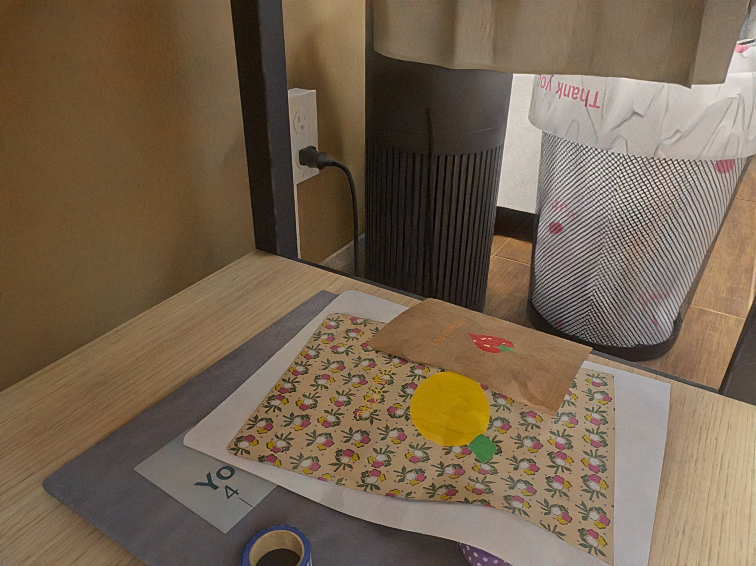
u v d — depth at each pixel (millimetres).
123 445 437
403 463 422
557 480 412
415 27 590
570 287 906
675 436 472
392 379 501
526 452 434
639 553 379
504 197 1197
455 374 500
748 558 381
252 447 430
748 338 487
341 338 551
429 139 784
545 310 985
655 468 437
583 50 534
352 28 882
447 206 853
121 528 377
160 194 658
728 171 762
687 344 962
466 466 417
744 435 475
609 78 713
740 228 1357
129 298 660
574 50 539
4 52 488
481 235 908
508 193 1189
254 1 589
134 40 583
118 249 630
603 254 856
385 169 856
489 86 788
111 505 392
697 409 500
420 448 436
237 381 501
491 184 881
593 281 858
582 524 381
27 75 507
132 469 418
